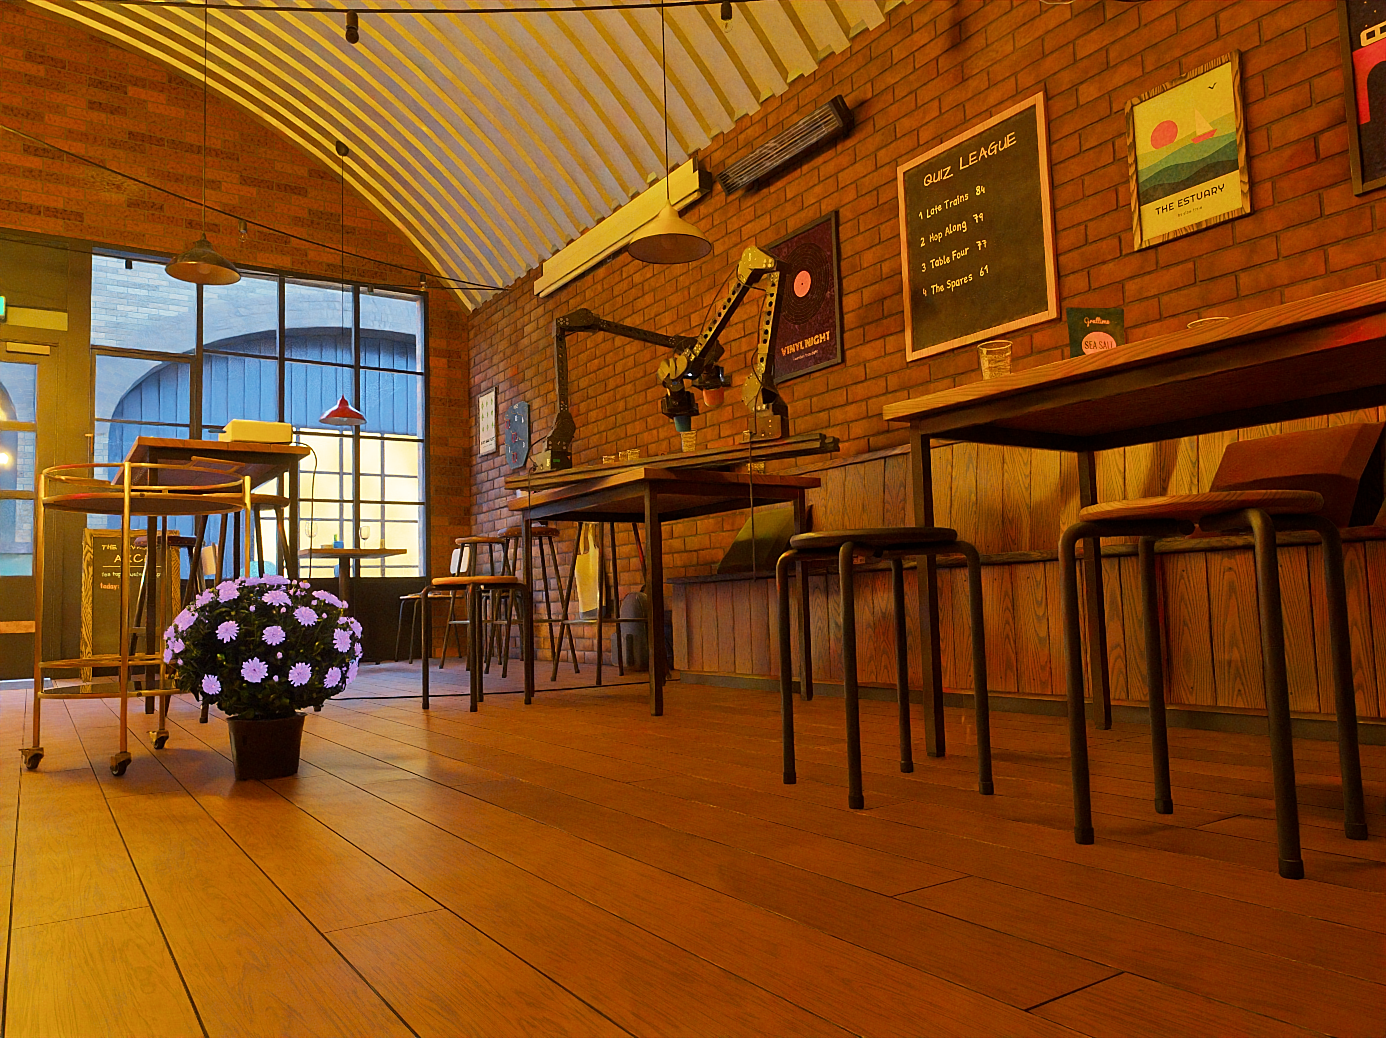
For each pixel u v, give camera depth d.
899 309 3.799
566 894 1.155
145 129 6.494
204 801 1.815
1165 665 2.390
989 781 1.658
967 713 2.812
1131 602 2.467
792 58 4.313
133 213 6.413
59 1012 0.850
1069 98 3.188
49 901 1.192
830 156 4.149
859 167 4.000
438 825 1.549
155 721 3.289
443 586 3.470
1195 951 0.911
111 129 6.384
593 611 5.682
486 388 7.271
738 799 1.682
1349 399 1.968
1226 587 2.271
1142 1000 0.806
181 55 6.404
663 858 1.305
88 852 1.441
